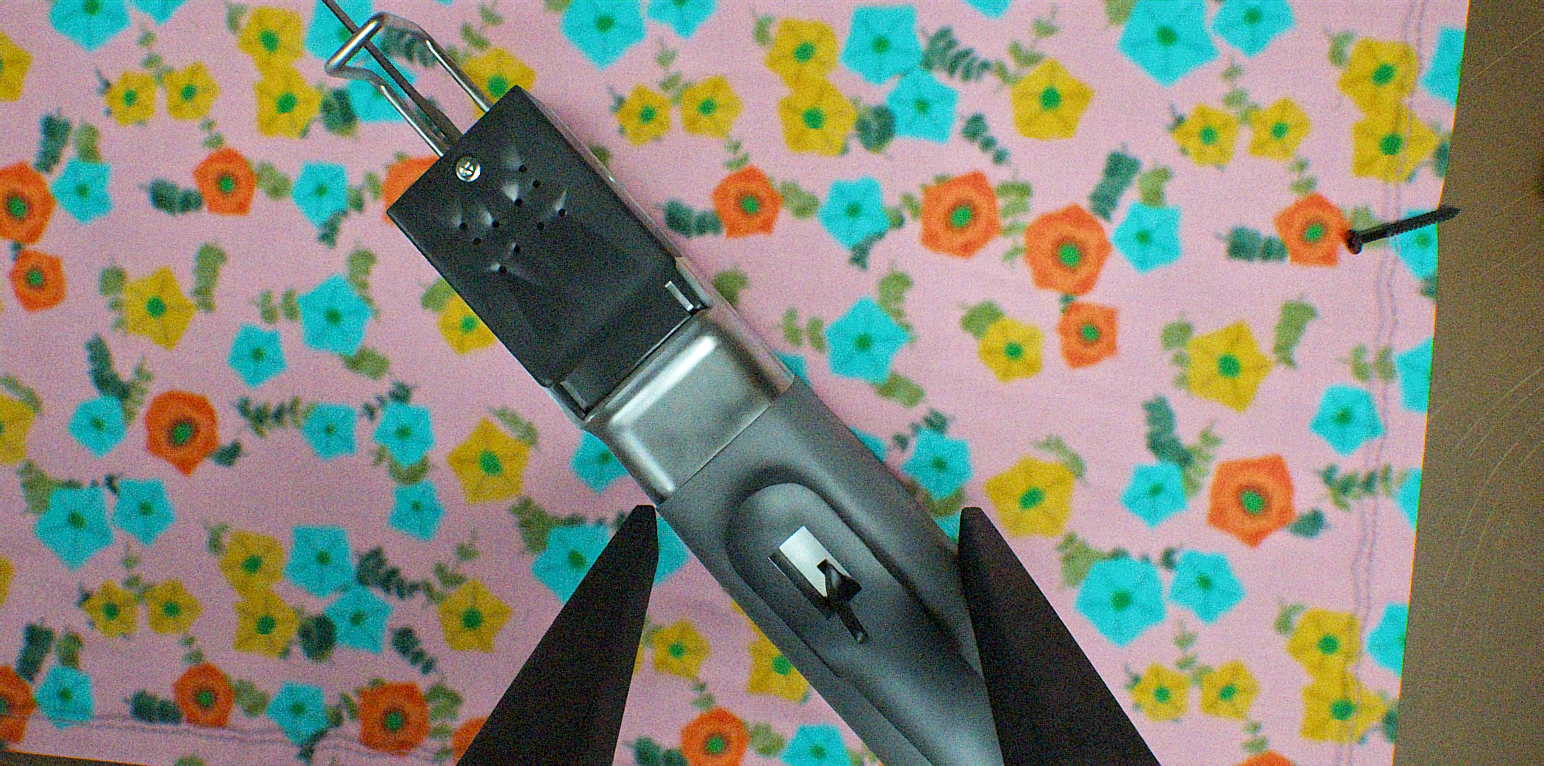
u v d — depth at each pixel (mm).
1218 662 227
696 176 231
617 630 159
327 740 245
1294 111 220
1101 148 224
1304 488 224
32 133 243
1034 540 229
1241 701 227
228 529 244
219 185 240
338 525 242
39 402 247
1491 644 223
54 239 244
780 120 229
